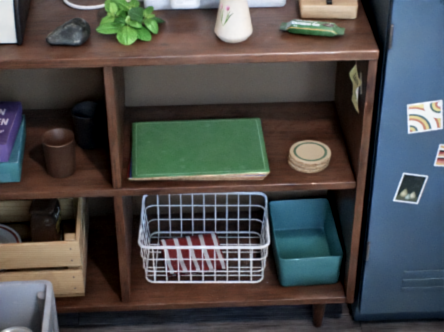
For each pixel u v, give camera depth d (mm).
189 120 2290
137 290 2331
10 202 2472
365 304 2323
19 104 2203
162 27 2004
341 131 2284
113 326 2419
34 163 2186
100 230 2510
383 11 1954
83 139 2212
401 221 2184
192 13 2054
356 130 2104
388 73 1966
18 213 2493
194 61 1920
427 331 2401
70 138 2143
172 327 2415
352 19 2030
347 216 2253
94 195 2113
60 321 2433
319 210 2484
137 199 2535
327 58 1930
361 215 2169
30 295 1648
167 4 2058
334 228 2385
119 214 2151
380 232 2200
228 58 1920
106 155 2209
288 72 2342
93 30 1995
